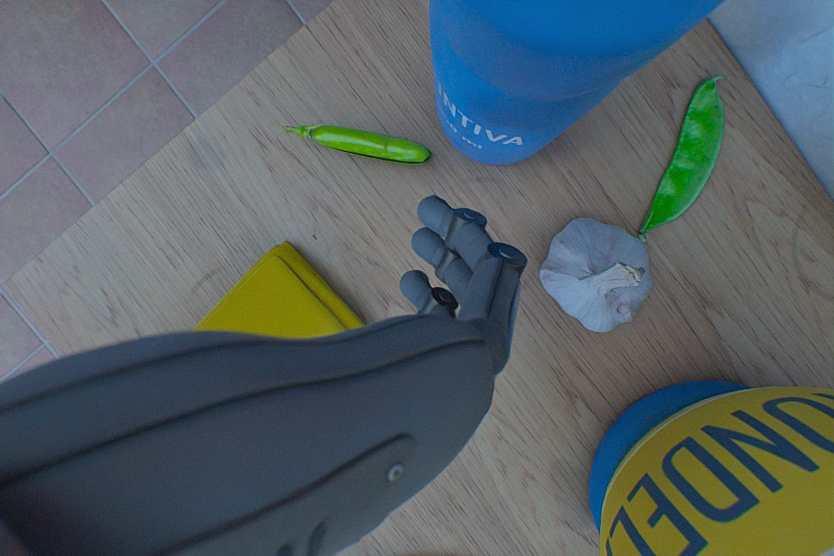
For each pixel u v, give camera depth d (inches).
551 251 9.24
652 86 9.68
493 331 3.68
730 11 9.04
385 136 9.21
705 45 9.55
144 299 10.65
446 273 6.01
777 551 5.23
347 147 9.32
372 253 10.32
